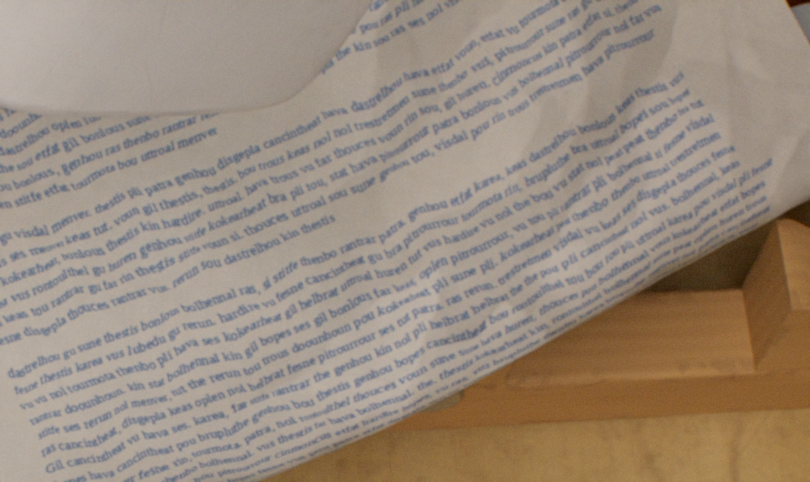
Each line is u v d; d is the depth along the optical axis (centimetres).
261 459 53.2
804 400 60.6
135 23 33.8
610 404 60.1
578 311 52.5
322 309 51.5
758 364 58.1
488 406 59.7
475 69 50.6
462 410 59.9
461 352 52.0
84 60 34.0
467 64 50.6
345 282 51.4
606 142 51.5
